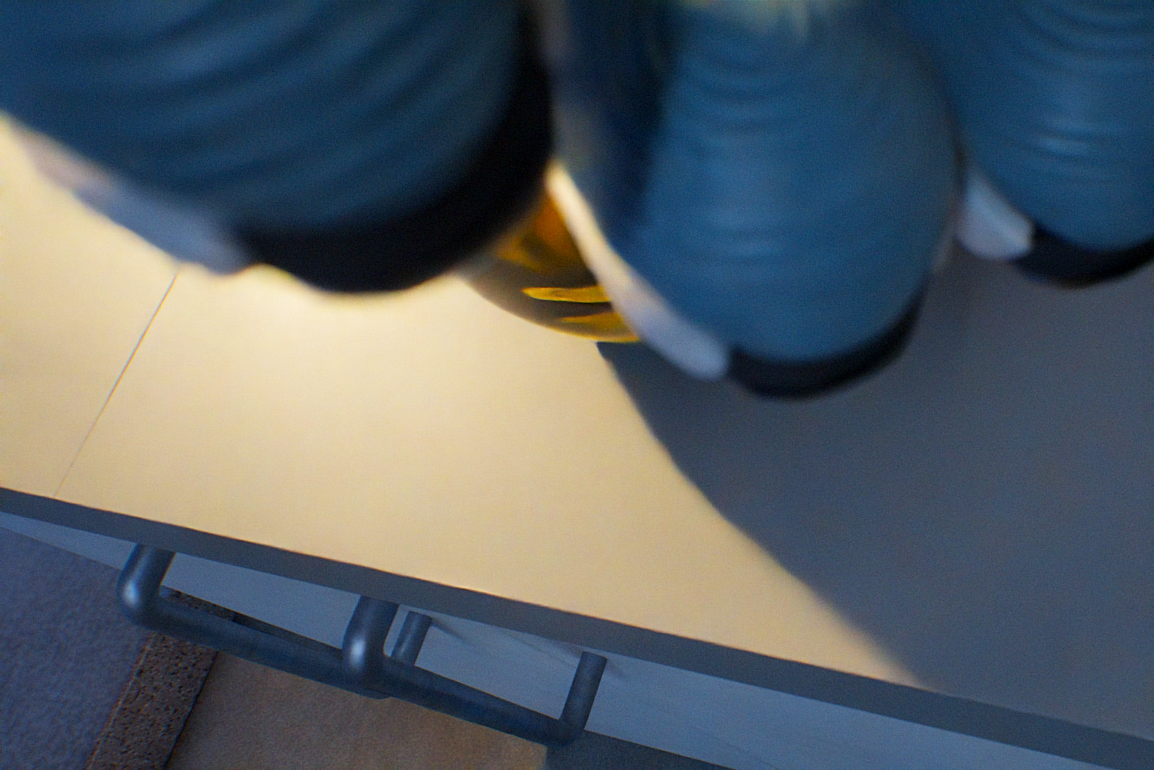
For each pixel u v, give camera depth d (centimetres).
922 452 12.7
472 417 14.8
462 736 113.1
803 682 13.5
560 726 33.9
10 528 52.4
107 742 114.0
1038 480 12.1
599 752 108.1
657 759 106.1
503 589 13.5
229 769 119.3
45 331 18.2
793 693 14.8
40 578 105.2
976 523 12.1
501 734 111.9
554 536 13.6
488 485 14.3
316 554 14.6
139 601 27.1
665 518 13.3
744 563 12.7
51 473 16.7
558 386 14.6
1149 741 10.8
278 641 32.0
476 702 28.9
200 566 44.4
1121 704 10.9
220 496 15.5
